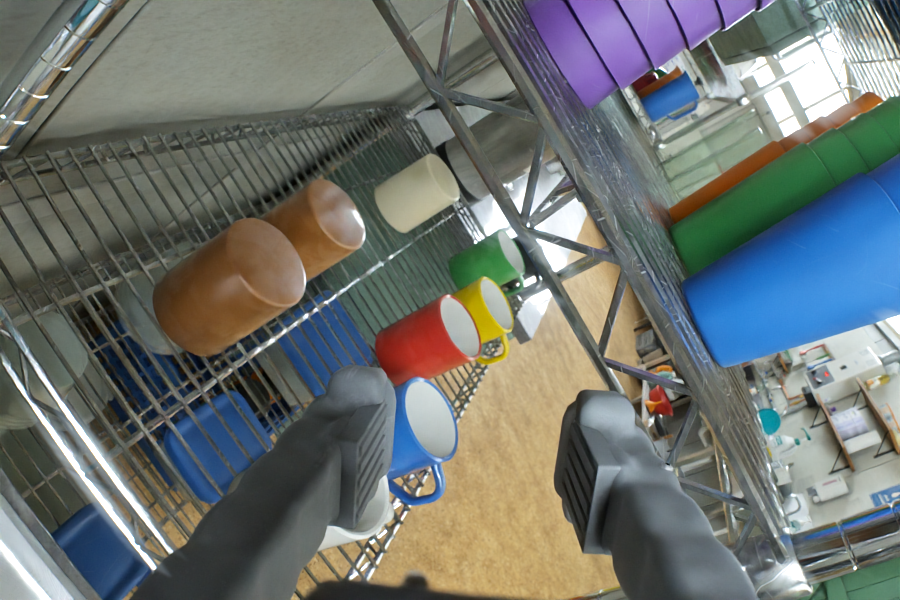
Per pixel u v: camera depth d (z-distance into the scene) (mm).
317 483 128
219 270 426
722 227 400
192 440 779
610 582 3202
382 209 851
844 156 359
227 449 820
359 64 777
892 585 2815
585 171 242
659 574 108
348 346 1119
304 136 982
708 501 4236
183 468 751
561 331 4436
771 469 351
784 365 4982
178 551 97
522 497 2805
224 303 434
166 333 458
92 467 386
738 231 394
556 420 3584
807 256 280
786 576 259
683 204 530
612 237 229
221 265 425
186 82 517
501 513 2583
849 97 7008
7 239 585
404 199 836
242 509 111
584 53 321
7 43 307
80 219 681
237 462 824
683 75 2241
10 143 327
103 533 632
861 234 265
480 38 1029
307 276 583
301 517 120
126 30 379
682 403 5571
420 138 1231
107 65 405
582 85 333
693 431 5176
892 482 3272
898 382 4015
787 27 933
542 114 221
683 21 305
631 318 6874
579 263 1124
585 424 164
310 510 125
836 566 253
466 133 232
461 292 792
